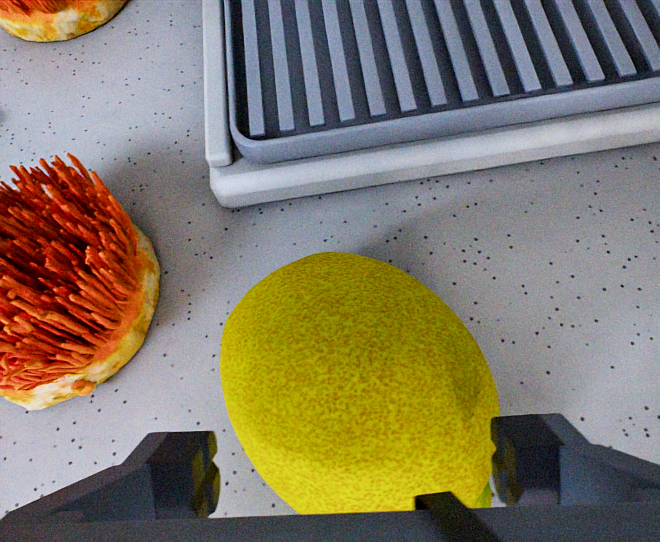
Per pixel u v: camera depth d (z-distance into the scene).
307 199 0.230
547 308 0.199
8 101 0.274
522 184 0.222
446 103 0.197
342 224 0.223
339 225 0.223
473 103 0.210
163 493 0.101
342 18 0.237
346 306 0.134
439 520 0.059
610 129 0.206
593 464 0.089
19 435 0.201
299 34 0.219
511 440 0.099
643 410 0.181
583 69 0.198
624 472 0.084
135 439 0.196
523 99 0.194
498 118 0.199
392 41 0.212
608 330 0.194
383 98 0.216
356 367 0.126
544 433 0.101
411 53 0.224
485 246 0.212
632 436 0.178
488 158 0.213
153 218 0.235
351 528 0.062
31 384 0.179
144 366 0.207
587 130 0.206
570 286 0.202
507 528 0.059
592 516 0.061
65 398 0.199
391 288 0.143
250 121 0.203
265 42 0.236
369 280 0.143
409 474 0.123
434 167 0.215
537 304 0.200
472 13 0.214
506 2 0.214
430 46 0.209
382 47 0.227
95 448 0.196
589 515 0.061
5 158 0.258
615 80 0.207
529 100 0.193
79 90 0.271
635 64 0.209
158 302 0.218
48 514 0.083
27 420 0.203
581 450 0.093
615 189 0.216
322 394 0.126
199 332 0.210
